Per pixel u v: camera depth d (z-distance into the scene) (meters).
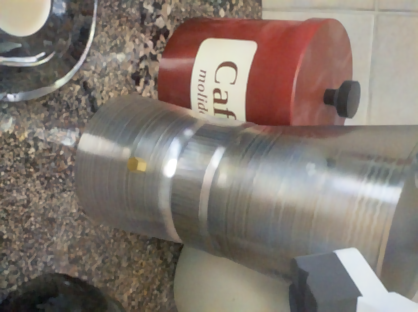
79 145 0.319
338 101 0.333
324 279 0.103
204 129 0.292
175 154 0.290
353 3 0.433
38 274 0.316
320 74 0.335
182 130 0.298
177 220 0.288
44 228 0.313
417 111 0.433
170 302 0.444
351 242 0.222
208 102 0.349
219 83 0.340
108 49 0.328
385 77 0.439
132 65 0.349
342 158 0.240
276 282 0.386
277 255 0.250
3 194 0.284
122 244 0.376
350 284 0.102
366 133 0.256
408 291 0.237
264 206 0.250
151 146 0.297
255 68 0.326
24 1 0.245
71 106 0.312
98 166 0.311
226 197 0.264
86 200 0.325
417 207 0.224
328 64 0.342
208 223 0.275
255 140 0.273
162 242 0.417
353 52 0.447
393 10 0.416
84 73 0.315
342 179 0.232
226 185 0.265
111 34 0.327
